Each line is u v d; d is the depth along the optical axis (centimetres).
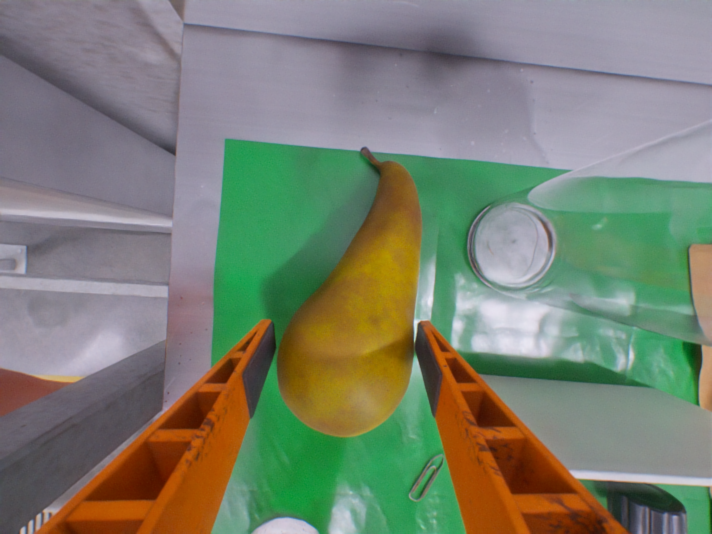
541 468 6.4
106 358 101.9
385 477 16.2
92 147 25.4
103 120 26.3
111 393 17.6
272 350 11.7
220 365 9.0
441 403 9.0
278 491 16.1
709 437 12.0
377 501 16.2
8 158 19.2
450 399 8.2
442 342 10.5
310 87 15.7
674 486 17.6
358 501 16.2
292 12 13.8
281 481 16.1
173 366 15.7
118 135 28.1
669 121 17.0
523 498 5.5
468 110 16.3
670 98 17.0
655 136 17.0
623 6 12.3
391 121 16.1
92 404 16.3
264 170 15.6
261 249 15.6
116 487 5.9
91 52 20.0
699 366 17.3
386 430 16.2
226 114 15.5
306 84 15.7
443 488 16.6
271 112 15.7
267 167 15.6
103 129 26.4
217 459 7.2
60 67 22.1
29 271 99.5
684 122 17.1
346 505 16.3
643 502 14.8
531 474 6.7
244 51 15.5
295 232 15.7
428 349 10.3
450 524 16.7
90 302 101.0
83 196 24.9
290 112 15.7
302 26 14.6
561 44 14.6
